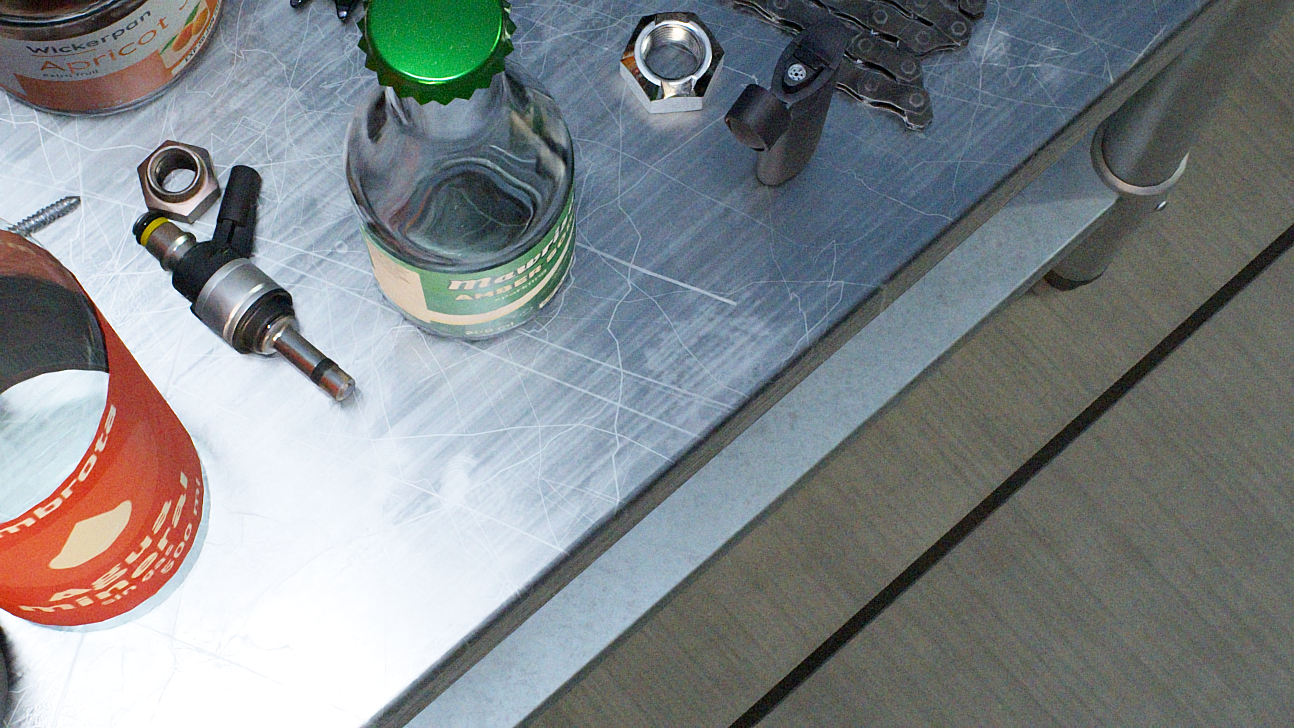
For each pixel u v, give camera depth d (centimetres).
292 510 67.0
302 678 66.0
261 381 67.8
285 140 69.4
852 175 69.4
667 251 68.8
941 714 149.9
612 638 128.5
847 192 69.3
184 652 66.1
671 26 68.9
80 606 61.3
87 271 68.4
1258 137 158.6
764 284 68.7
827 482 153.0
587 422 67.7
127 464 55.1
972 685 150.3
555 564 66.9
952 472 153.3
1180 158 130.3
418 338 68.2
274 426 67.5
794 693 150.0
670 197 69.2
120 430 53.7
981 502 153.0
